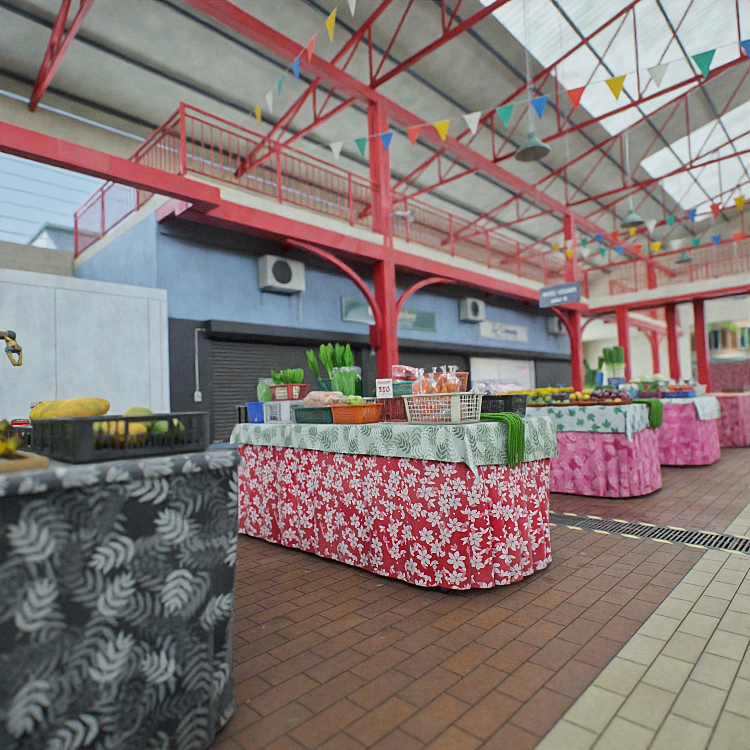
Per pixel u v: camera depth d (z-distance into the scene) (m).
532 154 7.726
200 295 8.062
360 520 2.991
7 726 1.146
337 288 10.239
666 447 6.506
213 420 8.155
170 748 1.401
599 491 4.758
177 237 7.841
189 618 1.462
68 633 1.261
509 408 3.020
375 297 9.932
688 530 3.594
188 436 1.742
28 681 1.184
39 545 1.227
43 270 10.220
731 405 8.261
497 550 2.610
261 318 8.872
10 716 1.151
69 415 2.025
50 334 6.209
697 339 16.014
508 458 2.732
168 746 1.400
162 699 1.404
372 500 2.925
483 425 2.615
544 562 2.862
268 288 8.734
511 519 2.689
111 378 6.689
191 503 1.507
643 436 4.908
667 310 16.440
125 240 8.482
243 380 8.633
